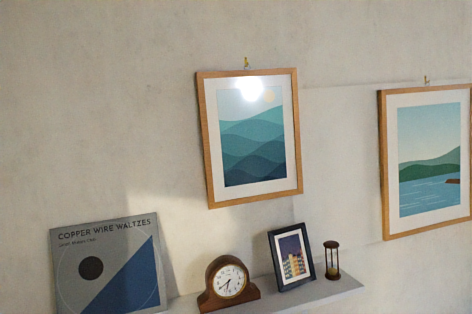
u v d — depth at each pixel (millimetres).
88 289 1000
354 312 1376
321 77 1240
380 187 1365
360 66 1289
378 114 1333
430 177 1422
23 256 982
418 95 1363
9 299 982
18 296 987
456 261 1534
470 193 1500
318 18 1217
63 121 986
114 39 1011
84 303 992
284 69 1164
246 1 1129
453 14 1411
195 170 1121
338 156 1291
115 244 1037
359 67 1288
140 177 1067
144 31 1036
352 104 1291
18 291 986
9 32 927
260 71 1138
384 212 1359
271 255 1235
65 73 978
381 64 1318
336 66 1256
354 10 1261
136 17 1026
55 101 975
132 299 1032
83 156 1011
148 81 1052
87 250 1012
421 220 1428
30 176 970
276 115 1177
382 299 1416
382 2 1297
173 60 1070
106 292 1013
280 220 1235
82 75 992
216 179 1129
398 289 1440
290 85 1183
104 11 996
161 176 1087
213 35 1104
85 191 1020
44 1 947
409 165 1380
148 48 1044
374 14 1290
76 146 1003
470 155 1479
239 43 1133
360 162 1324
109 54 1011
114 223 1043
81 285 996
